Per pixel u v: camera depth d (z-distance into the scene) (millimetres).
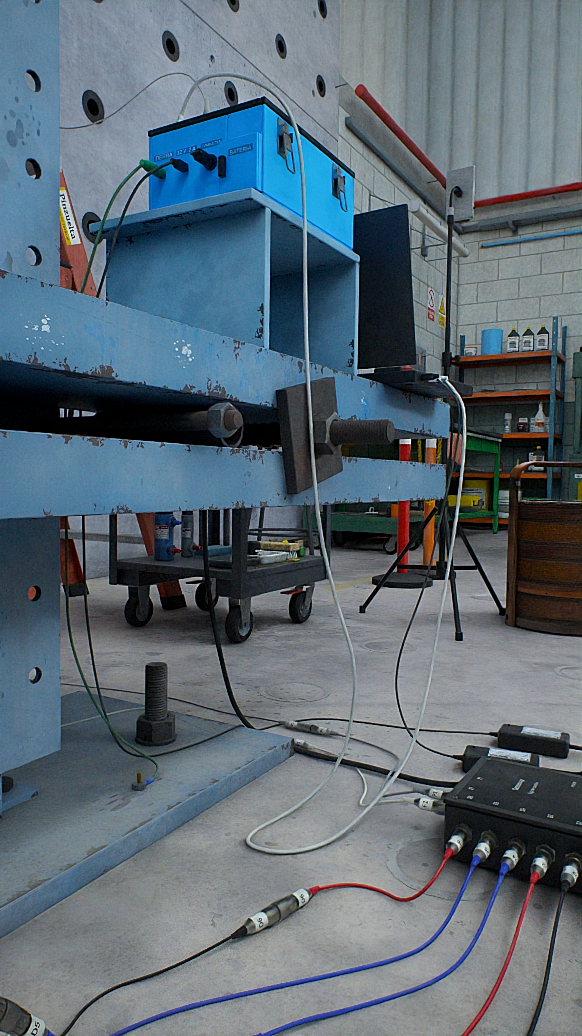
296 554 2266
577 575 2114
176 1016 602
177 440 851
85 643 1944
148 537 2364
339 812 976
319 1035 584
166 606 2455
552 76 6863
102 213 3164
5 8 816
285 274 1095
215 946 679
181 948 689
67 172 2990
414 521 4477
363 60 7804
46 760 1062
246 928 702
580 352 6256
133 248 932
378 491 1126
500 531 6681
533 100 6924
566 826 785
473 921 738
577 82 6732
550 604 2149
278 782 1070
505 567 3838
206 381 743
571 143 6769
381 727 1316
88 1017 599
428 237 6557
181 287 896
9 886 735
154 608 2480
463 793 864
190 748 1118
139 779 966
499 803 839
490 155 7145
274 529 3551
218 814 965
